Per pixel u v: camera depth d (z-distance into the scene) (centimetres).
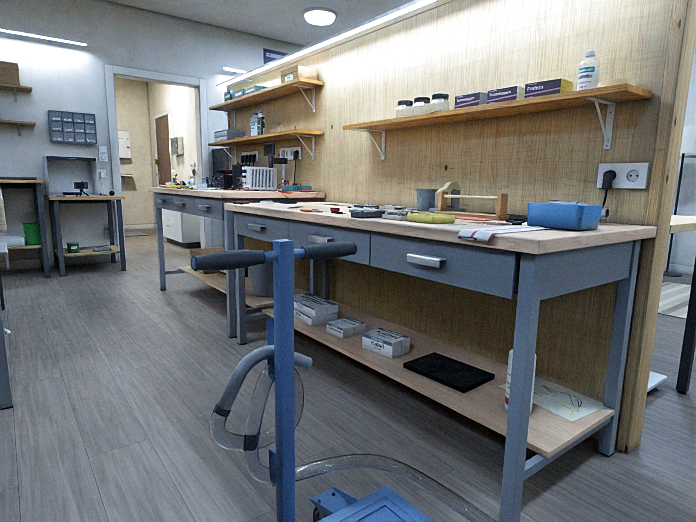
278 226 207.8
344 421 177.5
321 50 280.6
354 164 265.8
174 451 155.9
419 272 139.0
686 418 184.4
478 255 121.0
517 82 179.3
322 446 160.4
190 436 165.2
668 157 141.8
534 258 108.8
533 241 104.2
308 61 293.7
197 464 149.0
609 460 155.1
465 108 177.2
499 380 175.2
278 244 86.9
